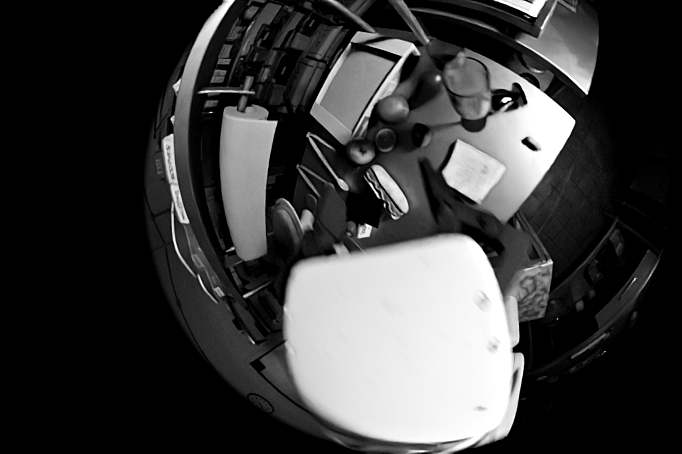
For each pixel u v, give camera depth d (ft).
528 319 1.436
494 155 1.079
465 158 1.126
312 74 4.156
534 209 3.383
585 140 2.405
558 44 0.566
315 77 4.365
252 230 0.831
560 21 0.404
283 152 7.132
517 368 0.575
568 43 0.497
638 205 1.195
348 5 2.868
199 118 0.345
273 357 2.391
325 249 0.330
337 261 0.224
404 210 1.300
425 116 1.226
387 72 1.153
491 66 0.923
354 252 1.845
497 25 0.765
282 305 4.355
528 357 1.601
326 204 0.357
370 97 1.260
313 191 1.961
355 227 1.577
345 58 1.305
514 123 0.968
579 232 2.817
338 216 0.401
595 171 2.387
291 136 6.735
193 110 0.179
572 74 0.616
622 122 1.432
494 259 4.018
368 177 1.359
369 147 1.293
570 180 2.823
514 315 1.224
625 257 1.318
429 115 1.211
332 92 1.422
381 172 1.357
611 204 2.161
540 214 3.326
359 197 1.533
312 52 3.806
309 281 0.201
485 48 2.251
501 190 1.102
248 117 0.472
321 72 4.397
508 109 0.963
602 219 2.377
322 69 4.333
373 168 1.342
